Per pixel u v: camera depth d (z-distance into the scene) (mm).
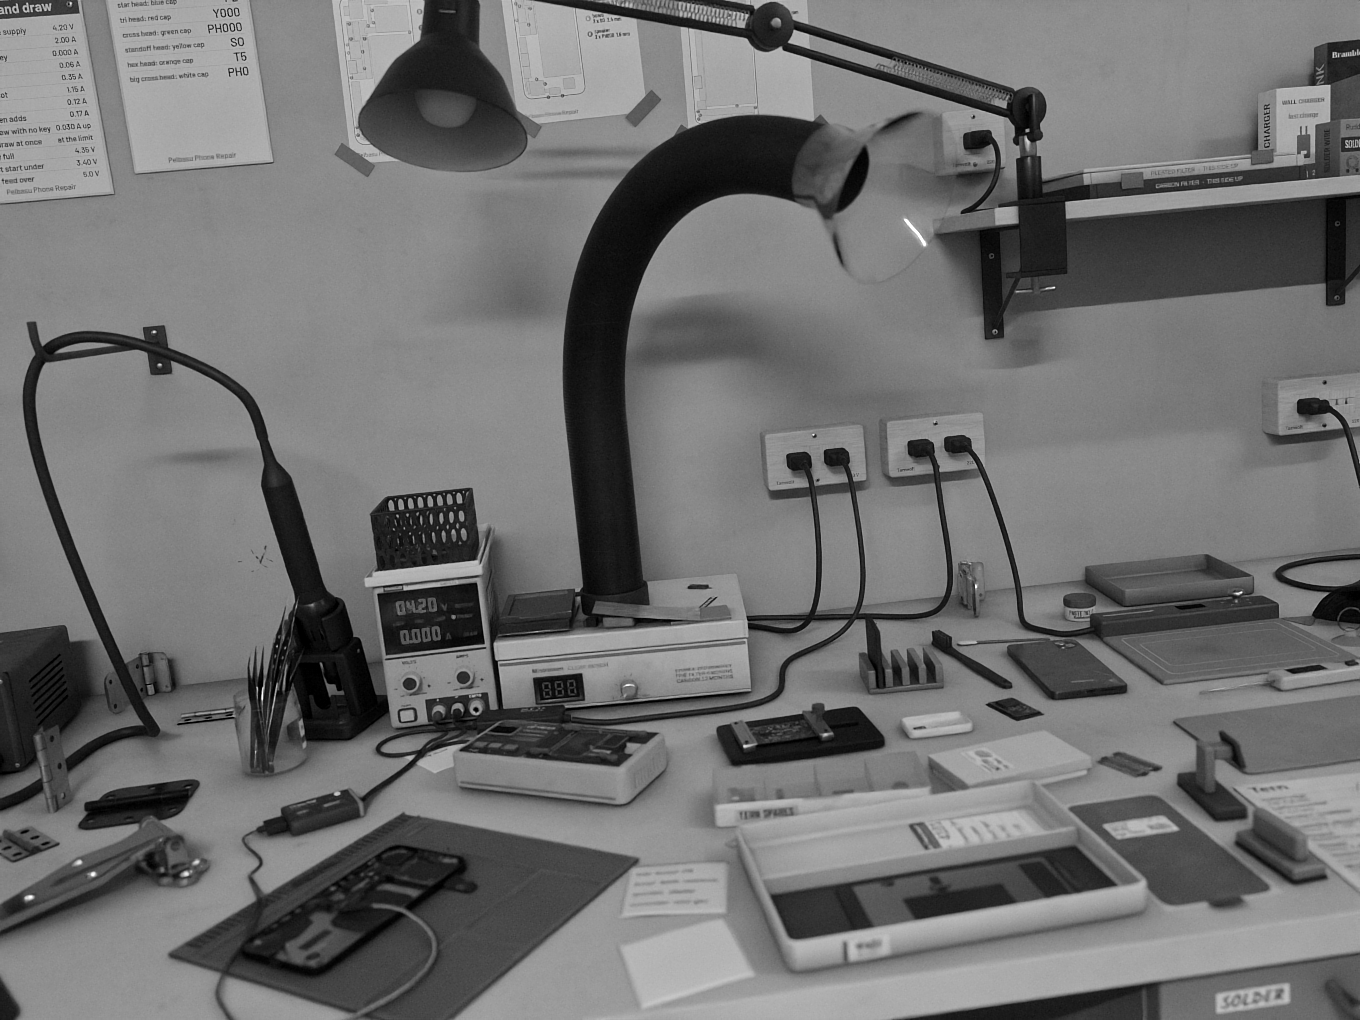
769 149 998
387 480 1481
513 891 896
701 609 1291
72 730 1363
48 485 1149
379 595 1236
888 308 1505
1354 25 1501
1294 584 1471
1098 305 1531
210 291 1422
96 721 1386
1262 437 1583
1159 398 1560
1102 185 1299
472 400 1474
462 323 1457
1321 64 1462
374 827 1036
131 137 1382
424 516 1229
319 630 1255
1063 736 1092
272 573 1486
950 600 1550
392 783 1128
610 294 1217
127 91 1373
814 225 1478
